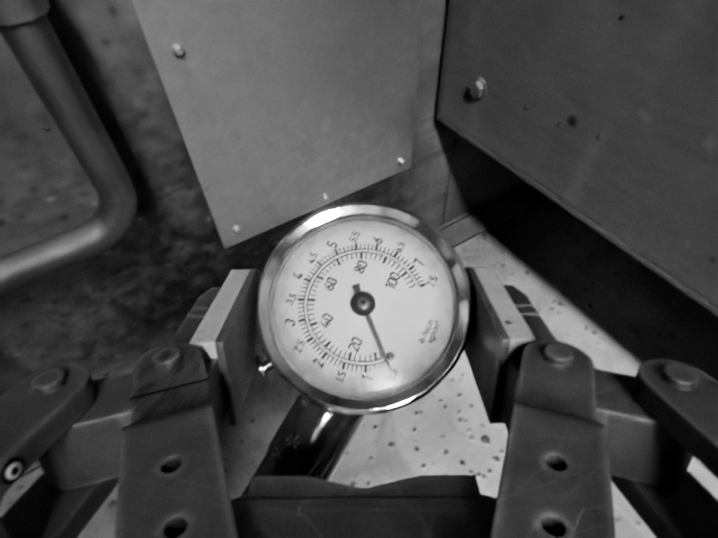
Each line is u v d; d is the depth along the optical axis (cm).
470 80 28.9
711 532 7.3
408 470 31.3
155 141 24.1
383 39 27.5
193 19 21.3
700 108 18.6
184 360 8.4
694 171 19.8
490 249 44.1
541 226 45.9
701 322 38.0
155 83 22.2
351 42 26.5
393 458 31.8
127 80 21.5
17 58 14.6
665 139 20.3
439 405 34.2
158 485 5.4
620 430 7.9
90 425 7.8
